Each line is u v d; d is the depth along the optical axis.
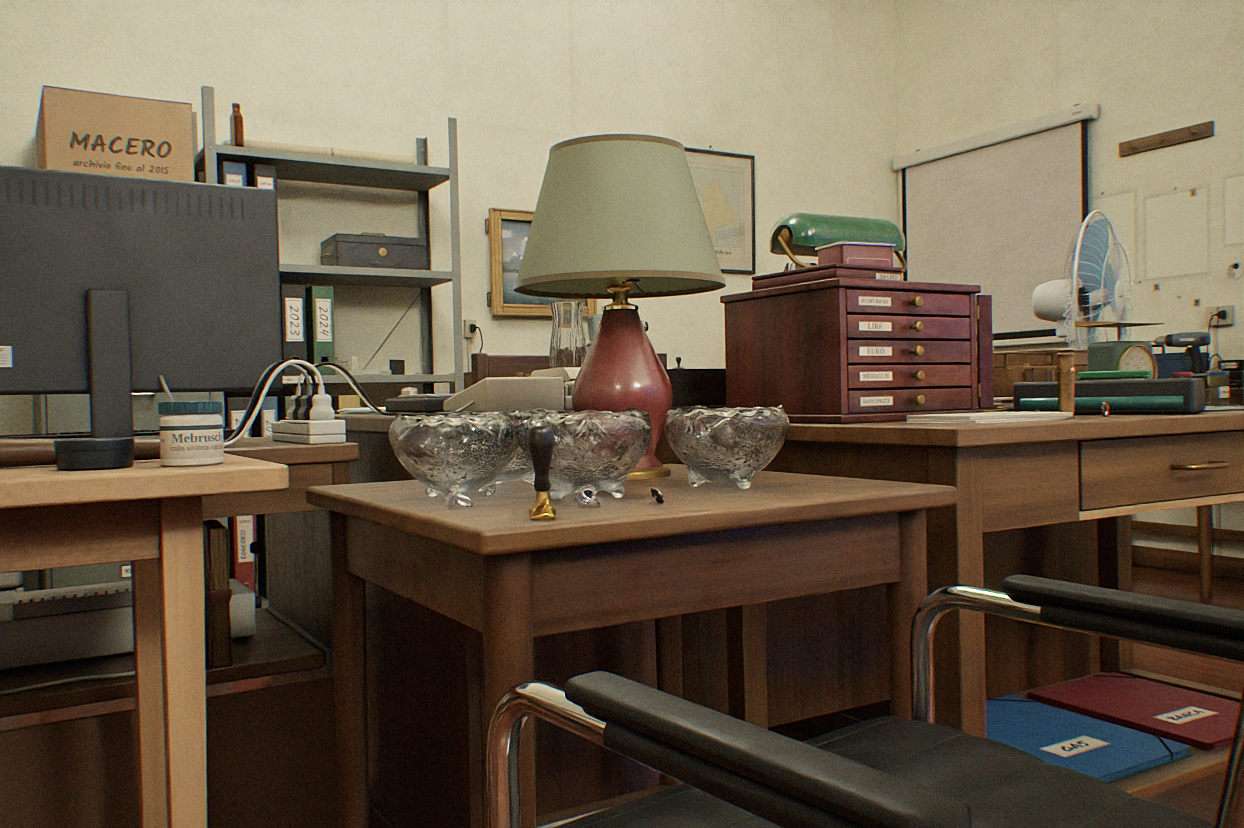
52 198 1.540
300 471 1.581
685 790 0.840
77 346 1.557
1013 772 0.878
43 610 1.580
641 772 1.616
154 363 1.612
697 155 4.970
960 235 5.263
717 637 1.705
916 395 1.466
